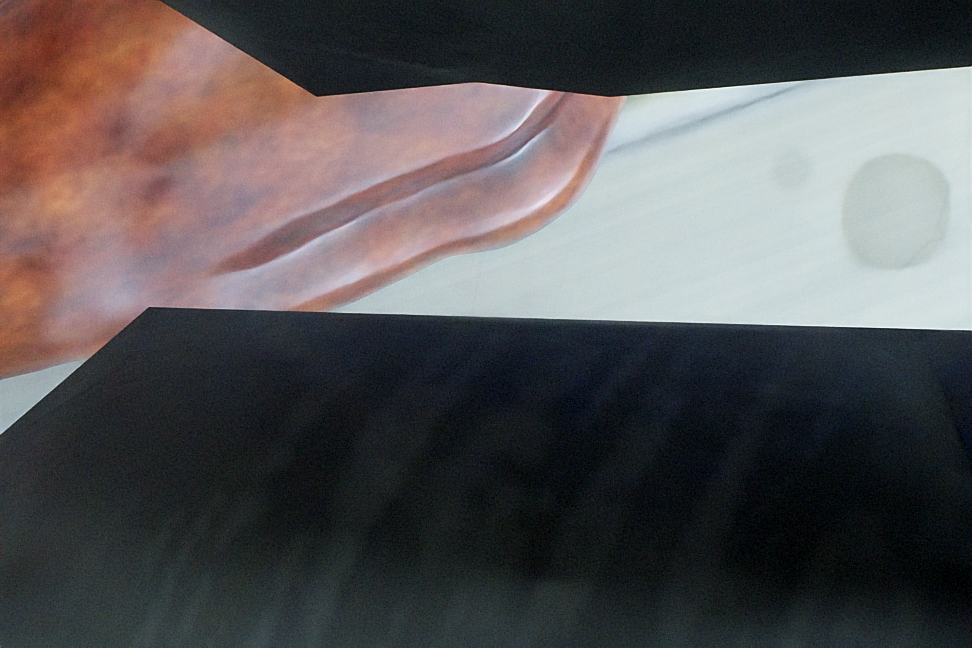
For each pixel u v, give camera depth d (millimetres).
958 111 163
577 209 163
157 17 129
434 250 139
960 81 163
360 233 138
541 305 164
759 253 164
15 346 135
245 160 131
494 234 140
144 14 130
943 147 163
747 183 163
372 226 138
